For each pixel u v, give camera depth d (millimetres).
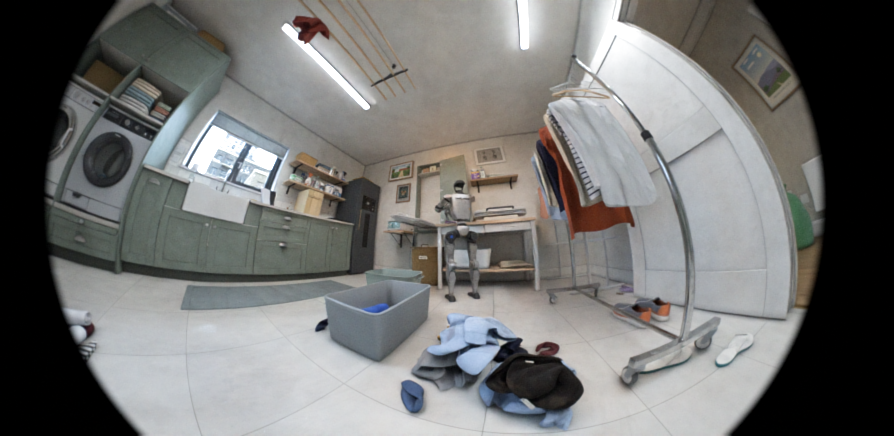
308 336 477
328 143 2529
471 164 2536
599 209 622
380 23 804
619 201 412
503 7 621
